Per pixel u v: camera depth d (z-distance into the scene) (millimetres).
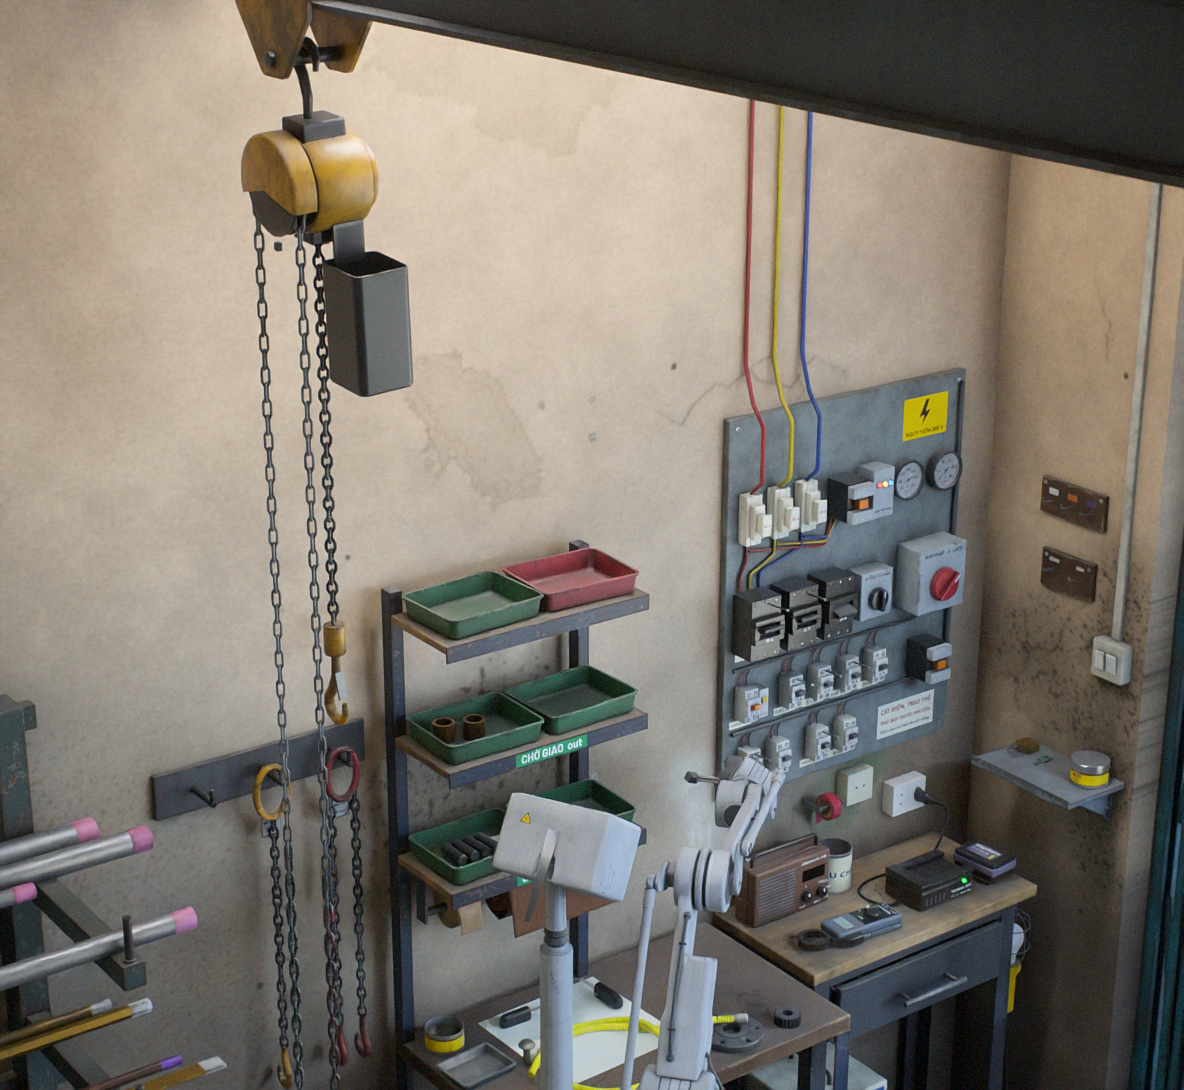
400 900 4093
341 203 3170
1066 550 4666
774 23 2346
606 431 4142
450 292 3853
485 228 3859
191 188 3512
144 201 3471
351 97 3634
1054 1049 5002
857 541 4587
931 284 4535
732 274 4216
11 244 3364
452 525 3994
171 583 3688
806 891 4653
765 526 4331
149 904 3839
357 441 3826
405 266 3192
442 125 3750
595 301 4043
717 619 4443
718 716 4510
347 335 3208
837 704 4688
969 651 4921
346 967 4133
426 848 4001
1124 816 4686
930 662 4732
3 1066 3757
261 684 3848
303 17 3019
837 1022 4283
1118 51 1992
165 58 3426
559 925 3531
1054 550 4680
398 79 3676
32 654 3575
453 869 3935
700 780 4279
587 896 4193
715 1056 4164
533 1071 4093
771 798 3929
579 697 4143
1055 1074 5016
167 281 3532
